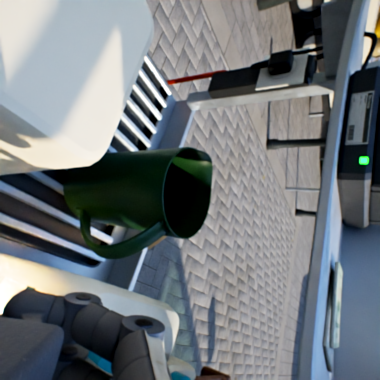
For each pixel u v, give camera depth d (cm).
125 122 55.5
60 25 18.6
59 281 29.2
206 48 244.7
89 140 20.7
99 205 40.6
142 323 11.5
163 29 195.7
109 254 35.1
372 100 32.6
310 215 561.0
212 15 250.0
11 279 32.1
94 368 12.2
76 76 19.6
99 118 21.4
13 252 42.3
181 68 215.1
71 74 19.3
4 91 16.0
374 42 43.1
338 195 33.9
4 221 38.0
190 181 45.6
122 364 9.3
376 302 37.0
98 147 21.4
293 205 558.7
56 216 44.2
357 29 36.6
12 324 5.2
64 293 27.8
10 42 16.3
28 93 17.0
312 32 465.9
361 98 33.3
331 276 31.1
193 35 226.5
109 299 28.4
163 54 196.6
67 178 44.0
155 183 34.5
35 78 17.3
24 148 20.0
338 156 31.3
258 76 55.7
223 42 270.4
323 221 27.6
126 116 55.2
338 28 44.5
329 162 30.0
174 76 208.3
